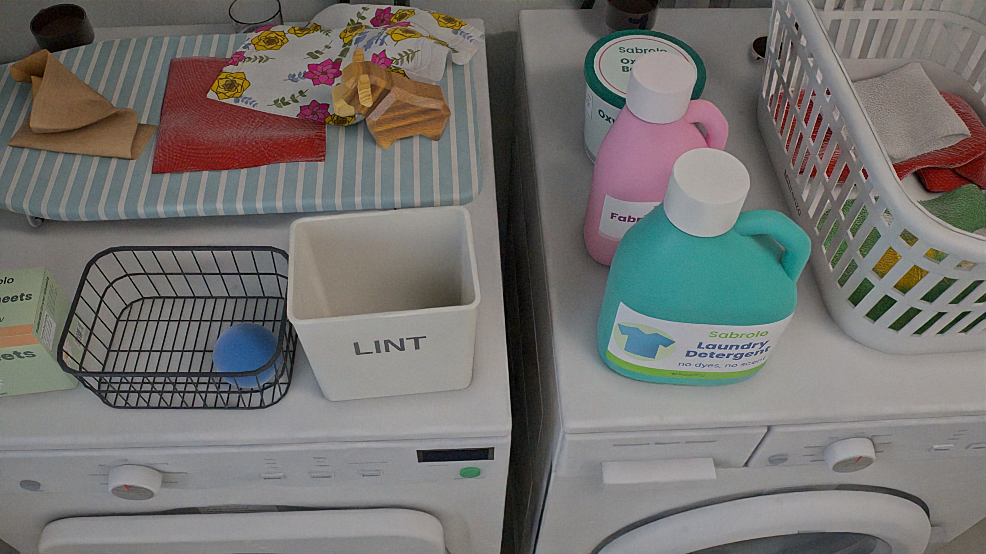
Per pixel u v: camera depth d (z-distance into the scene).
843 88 0.795
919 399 0.871
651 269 0.743
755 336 0.789
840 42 1.111
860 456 0.894
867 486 1.081
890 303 0.922
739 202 0.677
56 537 0.981
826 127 0.874
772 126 1.057
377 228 0.806
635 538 1.116
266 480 0.924
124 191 0.905
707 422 0.859
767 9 1.276
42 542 0.992
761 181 1.056
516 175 1.376
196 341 0.895
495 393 0.868
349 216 0.788
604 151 0.863
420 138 0.962
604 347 0.867
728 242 0.719
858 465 0.916
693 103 0.817
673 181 0.688
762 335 0.790
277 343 0.796
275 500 0.991
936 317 0.914
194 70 1.020
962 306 0.794
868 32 1.248
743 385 0.878
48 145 0.928
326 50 1.045
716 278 0.731
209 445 0.848
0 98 0.993
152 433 0.833
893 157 1.013
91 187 0.908
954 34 1.097
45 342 0.797
